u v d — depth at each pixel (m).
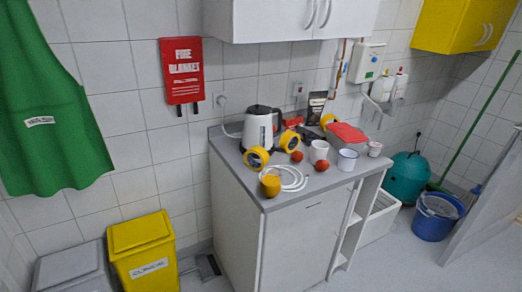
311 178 1.136
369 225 1.767
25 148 0.983
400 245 1.954
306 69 1.525
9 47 0.845
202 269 1.724
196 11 1.101
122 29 1.008
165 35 1.089
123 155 1.249
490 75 2.059
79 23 0.939
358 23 1.157
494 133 2.115
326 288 1.650
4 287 1.016
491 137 2.138
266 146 1.244
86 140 1.103
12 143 0.985
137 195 1.390
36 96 0.942
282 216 1.101
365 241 1.877
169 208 1.534
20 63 0.878
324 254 1.479
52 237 1.276
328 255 1.511
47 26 0.902
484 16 1.651
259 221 1.035
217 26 1.012
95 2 0.932
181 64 1.134
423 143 2.635
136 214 1.444
